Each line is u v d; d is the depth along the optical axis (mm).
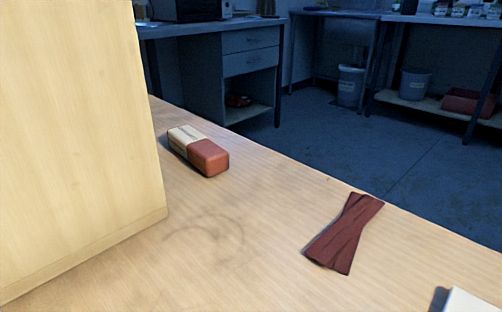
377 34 2563
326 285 198
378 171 1988
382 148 2278
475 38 2506
